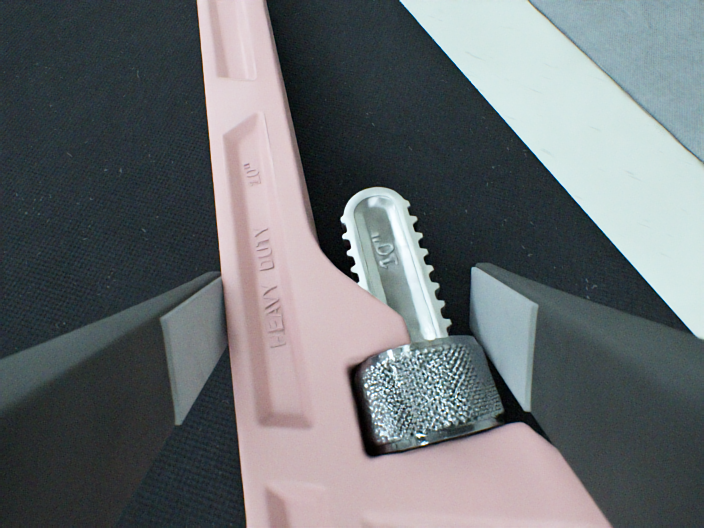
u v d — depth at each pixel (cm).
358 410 9.0
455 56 15.5
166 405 6.8
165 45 15.5
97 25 15.9
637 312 11.4
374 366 8.3
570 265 12.0
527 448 7.6
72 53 15.3
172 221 12.5
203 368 8.3
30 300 11.4
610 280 11.8
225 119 11.7
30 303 11.4
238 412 8.4
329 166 13.3
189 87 14.6
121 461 5.5
